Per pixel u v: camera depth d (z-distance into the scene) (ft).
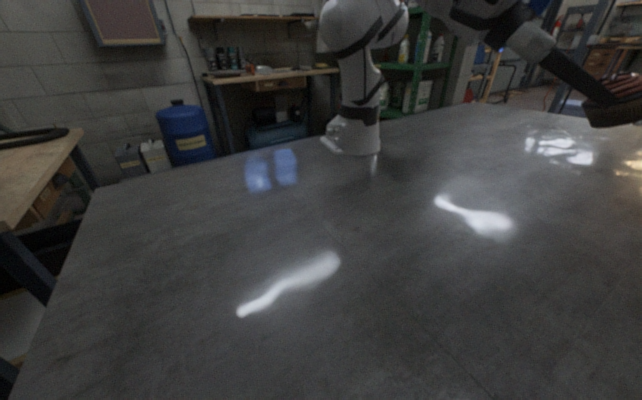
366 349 0.885
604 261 1.187
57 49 5.725
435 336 0.915
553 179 1.882
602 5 7.102
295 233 1.451
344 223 1.514
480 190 1.785
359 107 2.219
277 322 0.985
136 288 1.153
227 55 7.590
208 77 6.801
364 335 0.928
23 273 1.986
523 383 0.781
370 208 1.642
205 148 7.077
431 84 6.475
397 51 7.378
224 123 6.706
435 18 6.170
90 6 5.304
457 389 0.774
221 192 1.902
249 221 1.568
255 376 0.825
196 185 2.016
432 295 1.063
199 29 6.893
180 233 1.491
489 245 1.307
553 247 1.278
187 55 6.947
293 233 1.451
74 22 5.683
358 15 1.794
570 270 1.149
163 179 2.135
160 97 7.160
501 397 0.753
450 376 0.804
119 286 1.167
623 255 1.214
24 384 0.831
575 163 2.102
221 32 7.252
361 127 2.315
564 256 1.223
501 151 2.384
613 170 1.970
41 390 0.814
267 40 8.001
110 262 1.304
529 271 1.153
